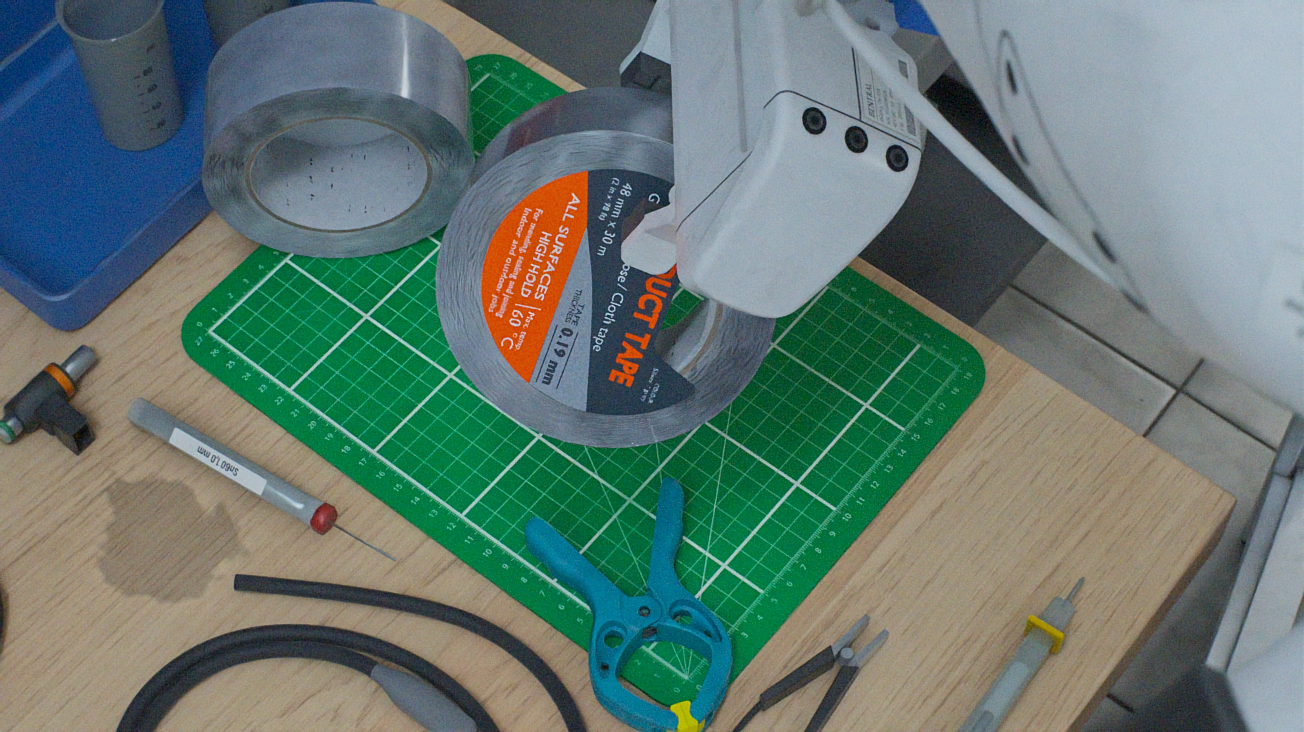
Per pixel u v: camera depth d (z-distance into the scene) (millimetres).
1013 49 294
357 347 1005
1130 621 930
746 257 682
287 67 941
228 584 943
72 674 919
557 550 929
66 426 965
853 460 971
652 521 956
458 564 948
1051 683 915
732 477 967
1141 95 248
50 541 954
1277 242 236
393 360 1001
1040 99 285
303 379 996
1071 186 284
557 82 1091
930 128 509
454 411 986
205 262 1034
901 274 1863
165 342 1010
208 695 914
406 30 964
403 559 949
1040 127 289
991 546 951
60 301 988
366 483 967
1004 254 1874
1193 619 1932
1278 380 253
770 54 671
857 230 679
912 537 953
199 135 1067
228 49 969
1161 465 972
